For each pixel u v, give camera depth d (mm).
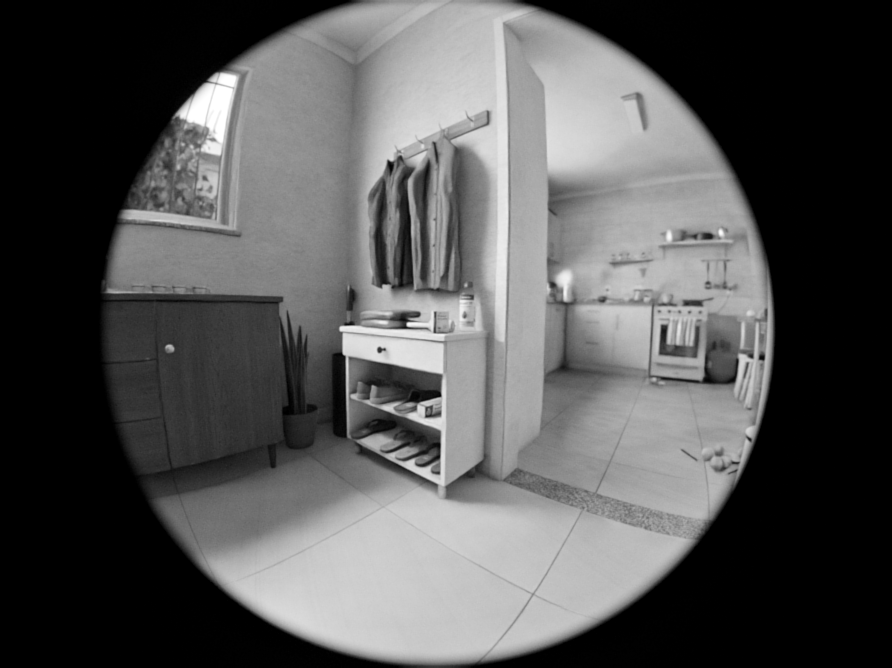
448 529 954
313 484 1190
